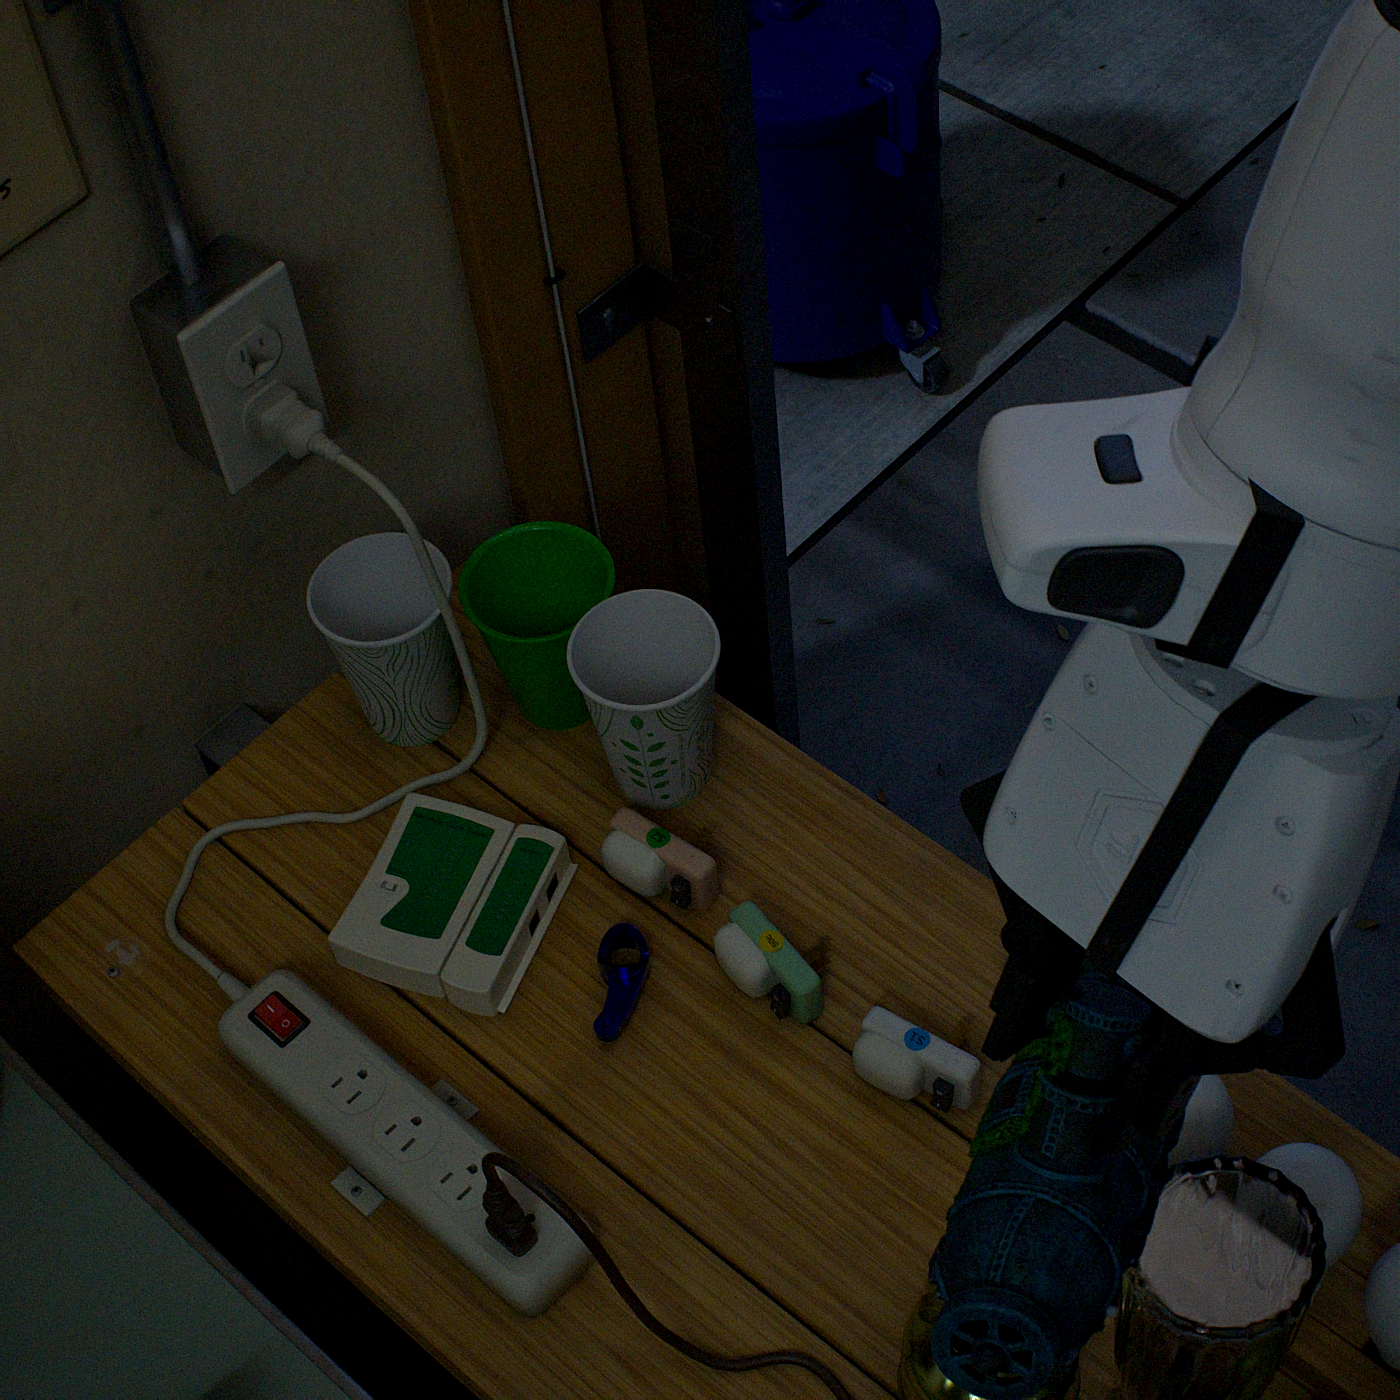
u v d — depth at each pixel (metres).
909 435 2.440
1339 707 0.594
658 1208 1.128
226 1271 1.105
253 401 1.175
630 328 1.450
